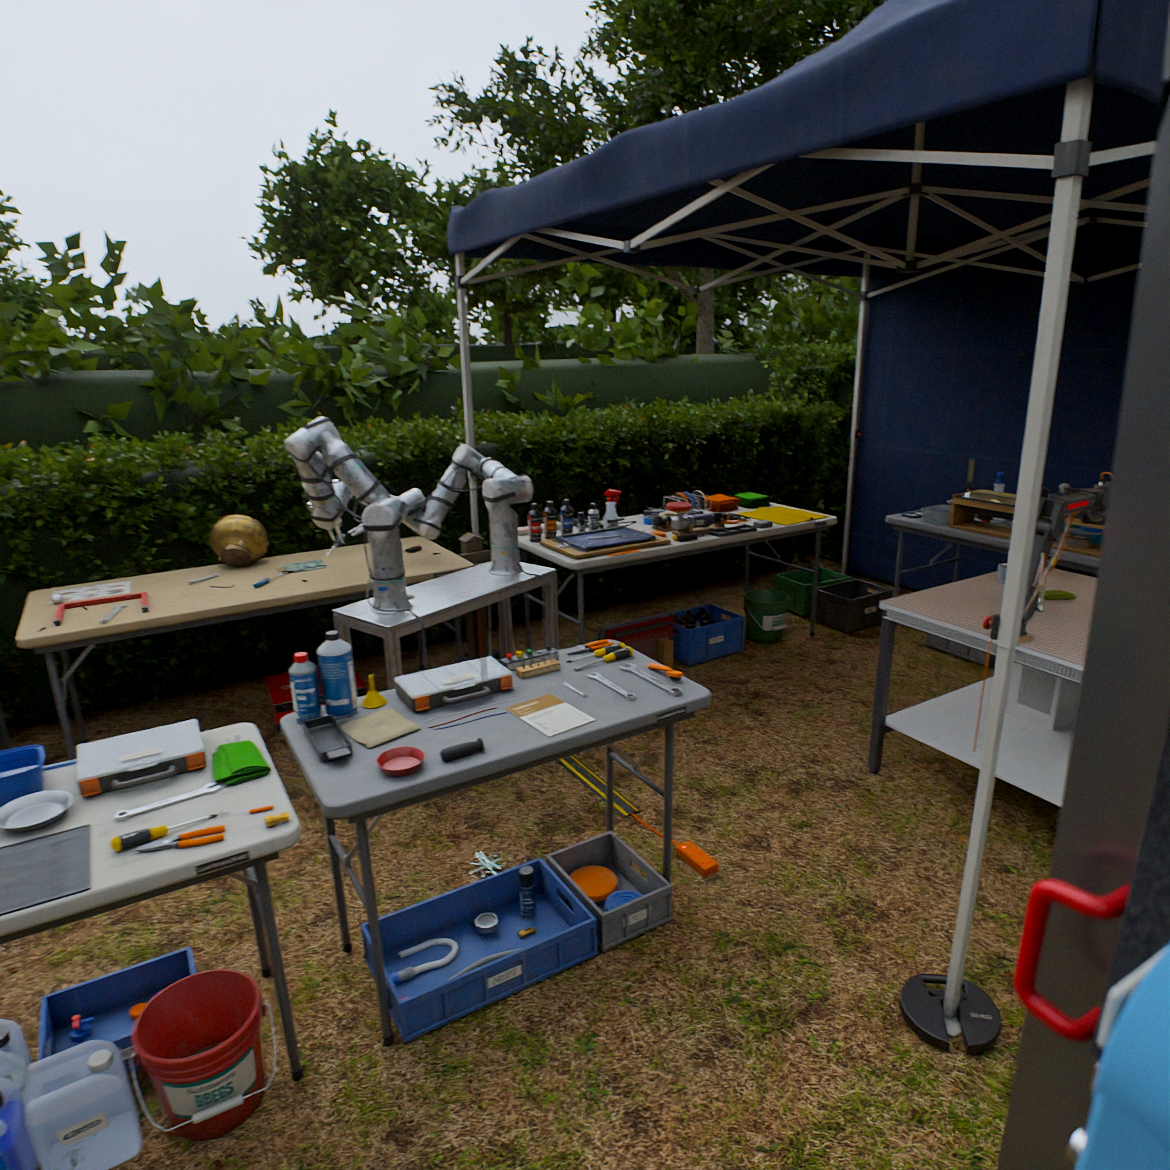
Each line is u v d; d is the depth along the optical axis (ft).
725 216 14.508
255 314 143.453
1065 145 4.684
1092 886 1.697
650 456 17.172
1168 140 1.302
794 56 45.108
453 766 6.015
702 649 14.310
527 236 13.107
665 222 8.072
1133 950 1.522
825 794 10.111
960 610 9.556
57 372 24.637
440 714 6.887
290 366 27.710
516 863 8.848
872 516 18.543
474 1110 5.870
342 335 153.439
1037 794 8.658
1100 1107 1.086
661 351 37.559
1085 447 14.128
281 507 13.367
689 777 10.591
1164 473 1.416
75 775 6.062
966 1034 6.329
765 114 6.530
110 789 5.816
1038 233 12.568
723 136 6.999
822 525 14.705
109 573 12.006
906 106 5.470
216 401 26.723
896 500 17.848
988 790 5.952
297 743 6.403
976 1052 6.257
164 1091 5.488
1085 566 11.966
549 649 8.014
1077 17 4.442
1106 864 1.659
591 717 6.758
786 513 15.080
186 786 5.896
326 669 6.696
